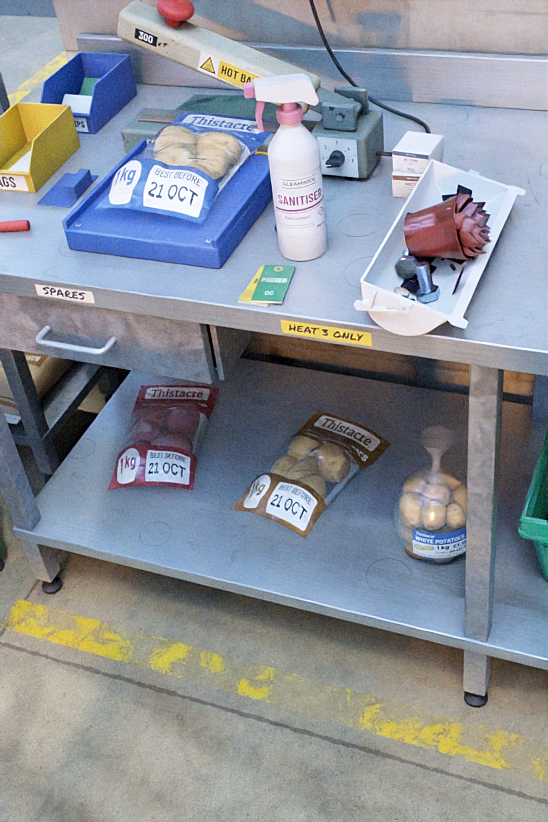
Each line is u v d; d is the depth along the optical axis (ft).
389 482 6.874
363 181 5.538
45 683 6.755
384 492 6.810
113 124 6.399
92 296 5.091
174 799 6.046
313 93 4.559
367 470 6.980
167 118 5.906
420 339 4.510
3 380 8.009
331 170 5.527
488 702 6.306
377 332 4.574
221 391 7.774
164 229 5.139
